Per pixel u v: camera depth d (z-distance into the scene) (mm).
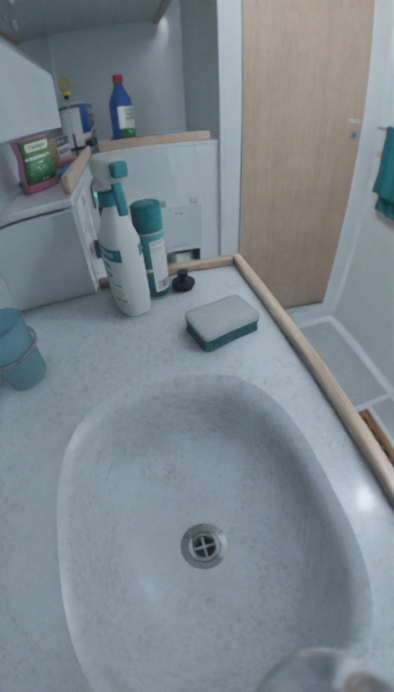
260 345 403
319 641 182
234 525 340
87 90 983
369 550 205
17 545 216
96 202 751
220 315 404
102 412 337
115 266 390
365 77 764
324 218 1210
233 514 350
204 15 637
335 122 893
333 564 227
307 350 366
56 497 256
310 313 1643
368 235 1238
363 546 209
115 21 758
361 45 667
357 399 1278
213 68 734
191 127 1154
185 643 226
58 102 974
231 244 1195
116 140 816
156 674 178
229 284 515
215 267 560
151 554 311
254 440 374
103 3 569
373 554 202
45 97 228
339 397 311
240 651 211
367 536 215
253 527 333
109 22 758
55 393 354
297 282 1446
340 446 287
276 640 215
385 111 861
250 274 501
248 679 168
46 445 299
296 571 274
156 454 395
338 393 314
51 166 463
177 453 400
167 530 338
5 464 279
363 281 1365
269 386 352
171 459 397
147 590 275
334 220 1229
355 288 1441
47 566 205
